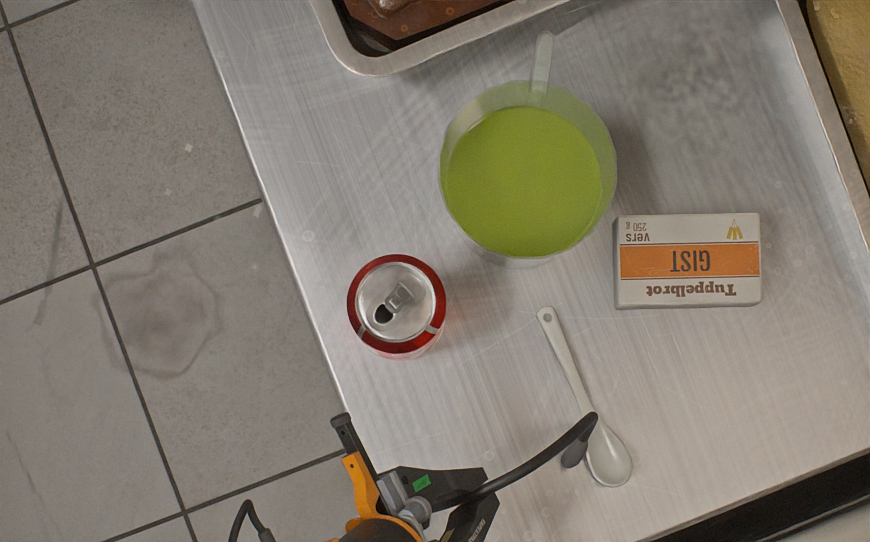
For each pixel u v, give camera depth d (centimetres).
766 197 145.4
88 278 235.6
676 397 144.3
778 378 144.3
